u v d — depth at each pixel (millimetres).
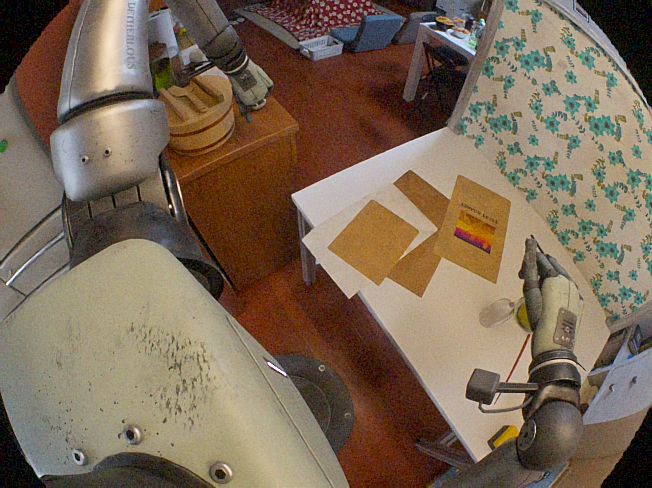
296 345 1393
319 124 2029
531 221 890
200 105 655
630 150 449
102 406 89
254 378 113
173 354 100
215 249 1096
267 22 2889
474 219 879
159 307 108
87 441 81
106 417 87
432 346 715
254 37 2701
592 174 626
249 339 181
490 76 784
